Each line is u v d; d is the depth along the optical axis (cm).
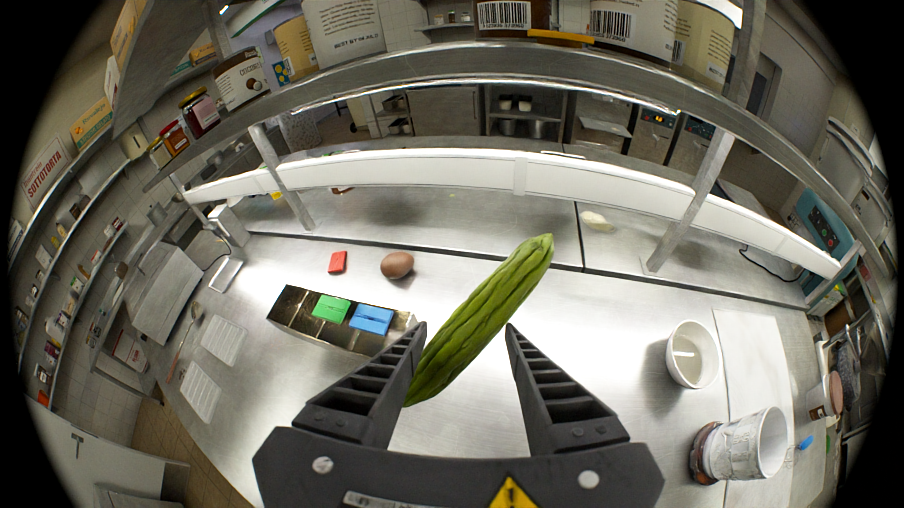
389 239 63.7
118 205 83.9
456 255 60.5
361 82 18.9
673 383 32.9
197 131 33.2
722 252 48.6
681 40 12.6
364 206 74.6
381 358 13.4
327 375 42.7
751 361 28.2
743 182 191.6
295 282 58.4
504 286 17.5
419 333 17.1
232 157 179.2
